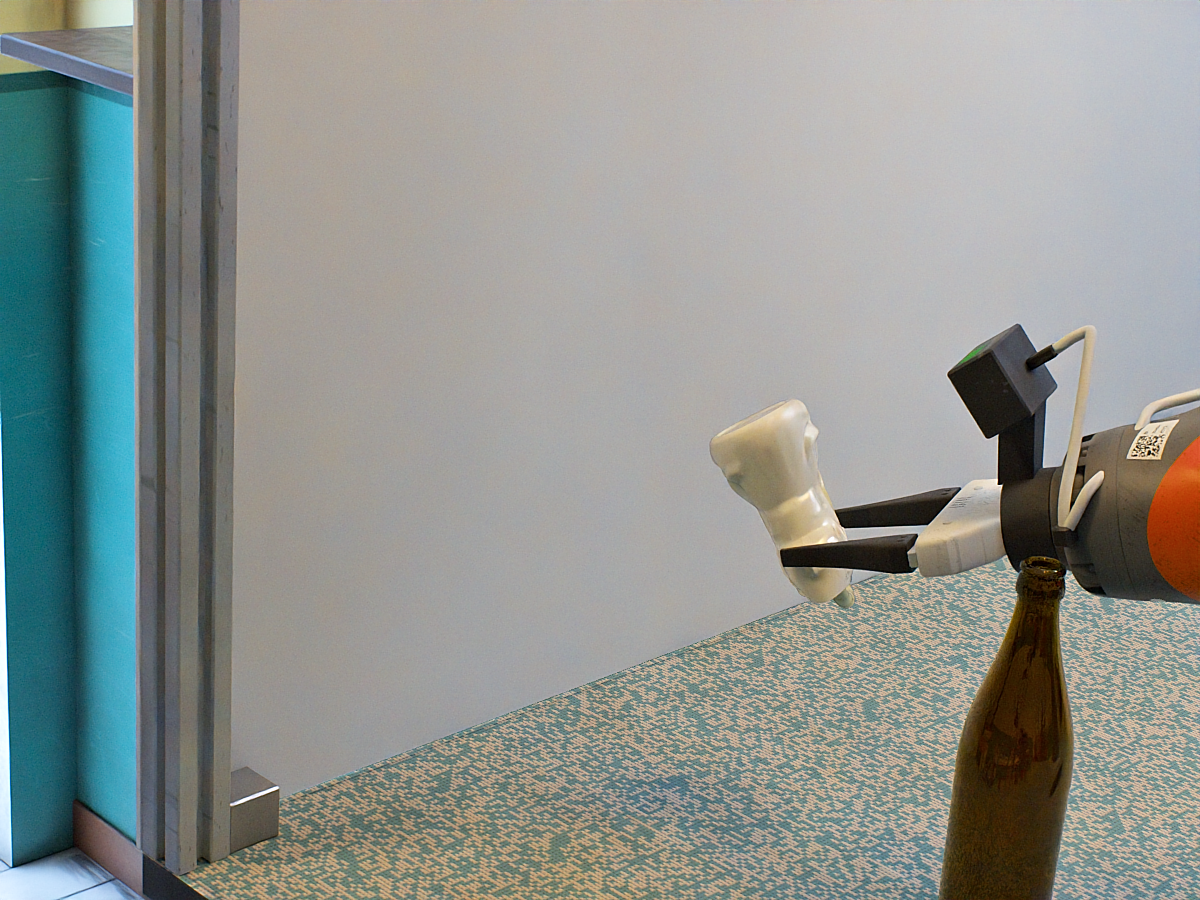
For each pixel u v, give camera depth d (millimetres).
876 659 1714
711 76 1541
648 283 1556
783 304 1675
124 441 2651
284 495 1367
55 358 2690
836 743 1572
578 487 1565
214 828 1351
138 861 2808
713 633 1732
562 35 1425
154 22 1184
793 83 1607
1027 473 1281
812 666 1693
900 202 1745
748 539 1729
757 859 1409
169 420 1248
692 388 1625
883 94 1689
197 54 1179
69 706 2860
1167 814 1504
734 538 1716
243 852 1374
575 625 1607
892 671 1695
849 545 1305
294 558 1389
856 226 1713
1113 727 1627
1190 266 2116
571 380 1527
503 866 1379
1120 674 1718
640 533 1630
